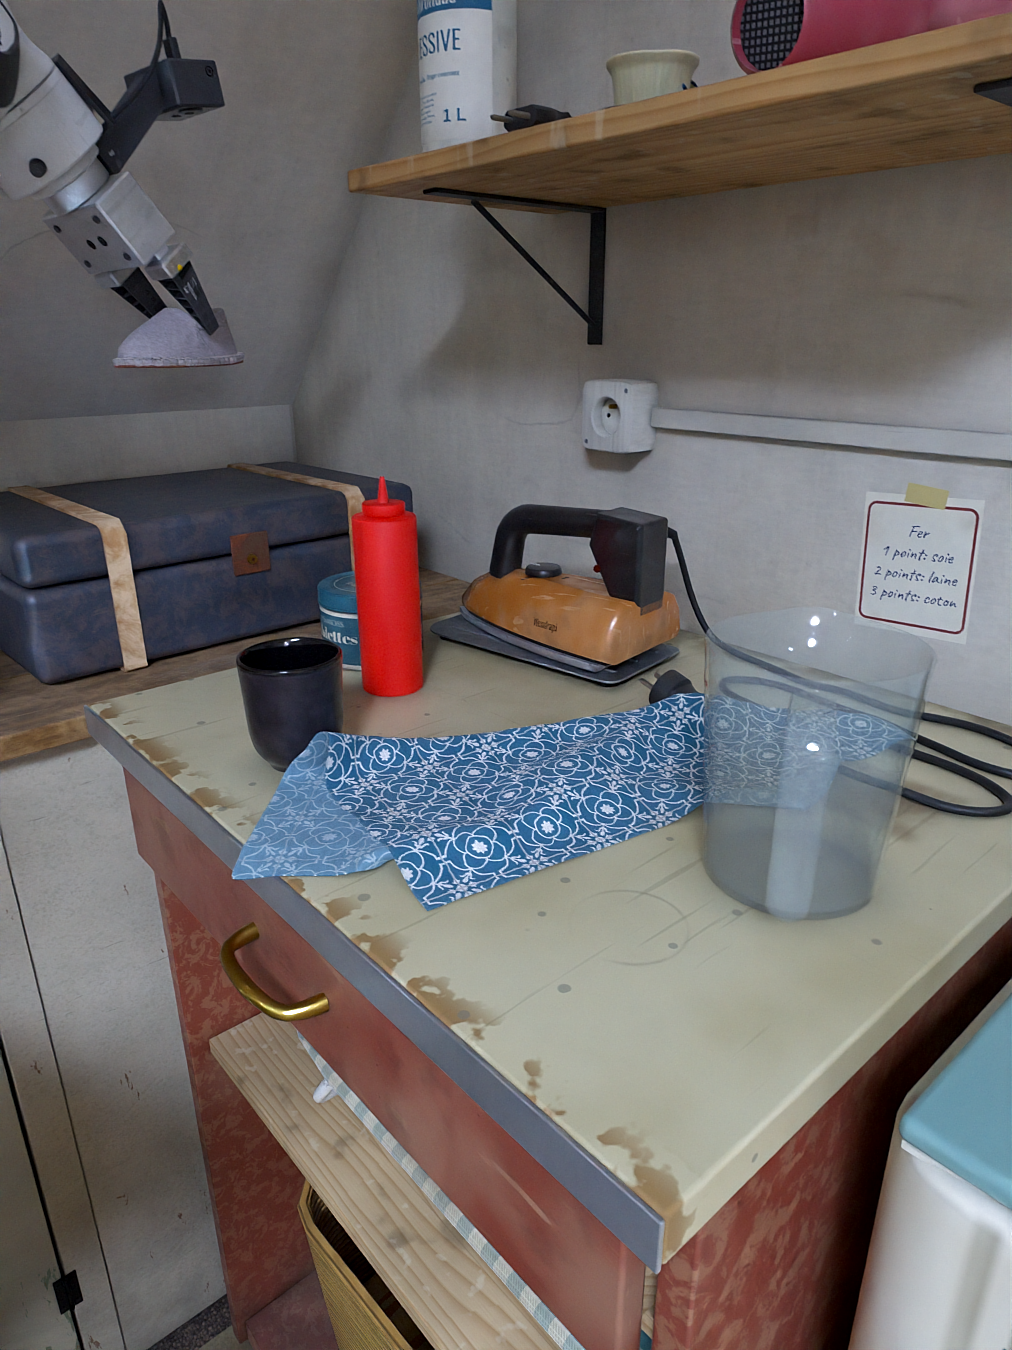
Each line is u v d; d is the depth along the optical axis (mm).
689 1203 338
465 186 780
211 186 1085
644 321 916
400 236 1177
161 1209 1049
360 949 472
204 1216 1096
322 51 1014
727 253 828
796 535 845
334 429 1414
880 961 461
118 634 895
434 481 1250
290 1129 833
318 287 1307
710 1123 367
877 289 734
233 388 1394
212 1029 939
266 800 621
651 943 475
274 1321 1091
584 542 1058
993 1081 363
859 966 457
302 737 634
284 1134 827
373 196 1199
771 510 858
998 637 729
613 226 917
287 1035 944
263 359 1374
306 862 546
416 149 1112
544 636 851
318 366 1405
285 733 631
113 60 912
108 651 892
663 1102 377
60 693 859
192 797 627
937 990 477
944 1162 336
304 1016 550
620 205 904
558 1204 407
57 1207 954
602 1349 408
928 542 752
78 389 1243
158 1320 1093
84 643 874
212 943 910
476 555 1220
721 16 777
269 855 553
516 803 596
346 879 531
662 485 950
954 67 431
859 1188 495
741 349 841
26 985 864
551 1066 396
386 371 1273
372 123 1124
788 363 809
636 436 921
